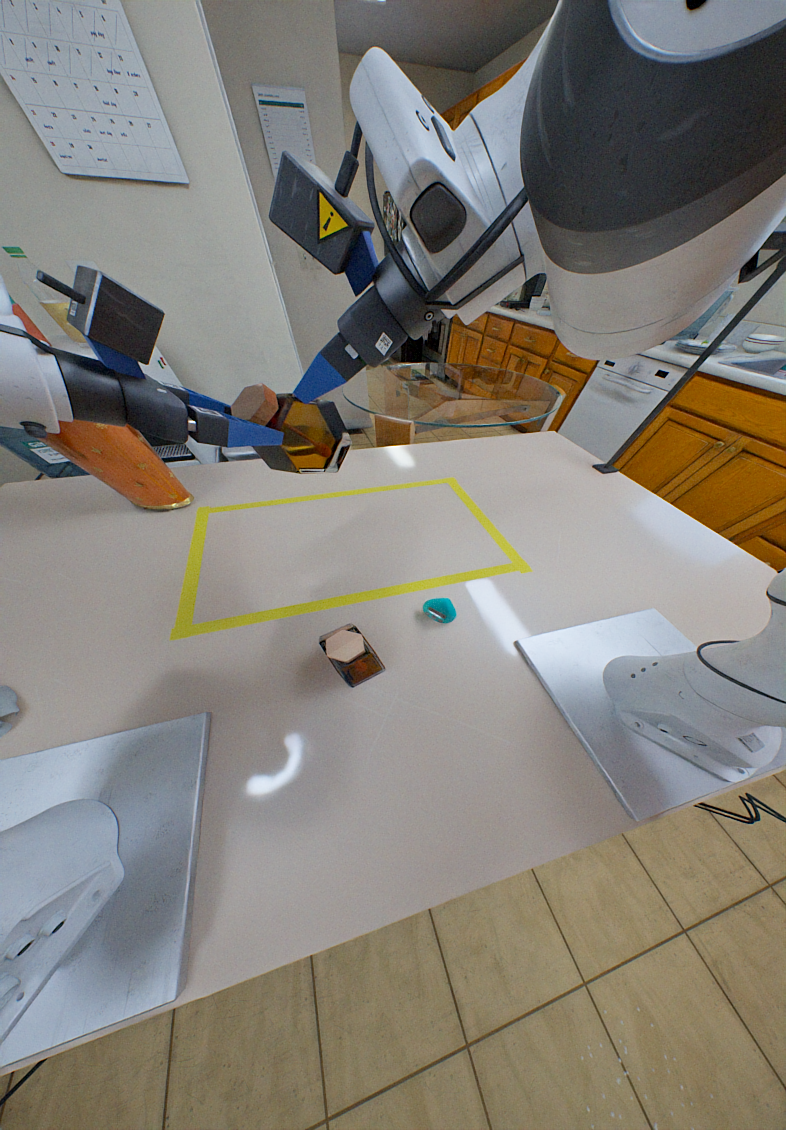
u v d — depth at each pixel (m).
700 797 0.376
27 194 0.693
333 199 0.161
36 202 0.705
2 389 0.171
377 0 1.718
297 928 0.307
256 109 1.216
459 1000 0.649
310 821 0.364
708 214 0.092
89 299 0.173
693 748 0.405
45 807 0.357
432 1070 0.593
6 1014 0.257
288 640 0.529
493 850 0.349
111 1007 0.265
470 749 0.419
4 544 0.680
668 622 0.553
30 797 0.363
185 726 0.419
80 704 0.450
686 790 0.380
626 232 0.097
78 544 0.684
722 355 1.379
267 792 0.382
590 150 0.086
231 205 0.779
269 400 0.285
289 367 1.156
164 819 0.352
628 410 1.663
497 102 0.136
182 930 0.295
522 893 0.759
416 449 1.037
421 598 0.598
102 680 0.475
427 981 0.665
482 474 0.931
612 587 0.627
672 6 0.065
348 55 2.346
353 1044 0.611
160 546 0.685
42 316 0.873
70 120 0.624
